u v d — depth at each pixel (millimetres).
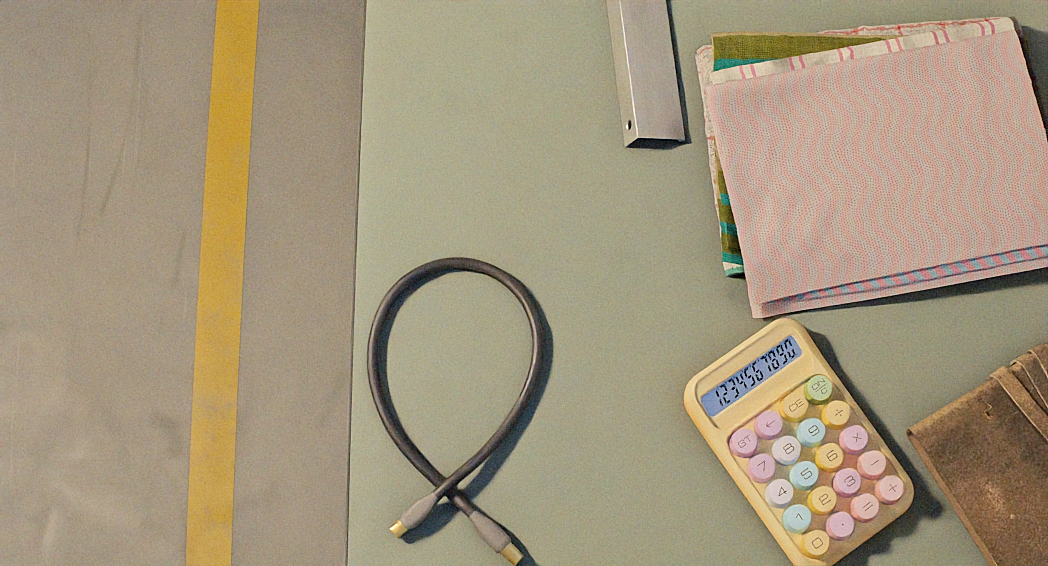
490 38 1258
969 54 1229
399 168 1234
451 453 1186
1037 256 1204
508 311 1210
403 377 1198
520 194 1230
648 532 1175
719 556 1171
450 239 1222
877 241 1197
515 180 1233
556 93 1249
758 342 1184
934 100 1221
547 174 1234
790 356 1190
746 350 1183
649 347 1205
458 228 1224
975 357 1206
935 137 1214
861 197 1202
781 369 1189
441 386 1197
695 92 1250
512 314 1210
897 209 1200
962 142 1214
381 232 1223
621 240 1223
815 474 1162
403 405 1193
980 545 1168
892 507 1166
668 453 1188
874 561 1171
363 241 1221
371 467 1183
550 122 1243
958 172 1208
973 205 1202
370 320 1207
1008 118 1218
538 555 1170
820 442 1173
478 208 1228
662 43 1251
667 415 1194
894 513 1167
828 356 1205
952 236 1199
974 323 1212
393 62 1253
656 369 1201
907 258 1198
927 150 1212
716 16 1264
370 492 1179
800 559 1157
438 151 1237
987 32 1239
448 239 1222
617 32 1250
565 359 1202
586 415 1193
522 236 1223
